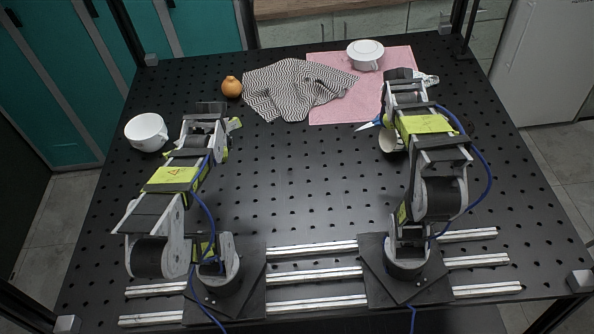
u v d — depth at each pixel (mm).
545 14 1704
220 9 1666
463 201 562
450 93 1327
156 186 621
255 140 1266
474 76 1371
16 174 2063
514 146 1157
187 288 919
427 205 567
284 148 1232
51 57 1769
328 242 1010
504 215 1015
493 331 1381
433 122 648
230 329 1464
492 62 1929
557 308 1020
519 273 915
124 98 1968
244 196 1127
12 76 1824
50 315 886
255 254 976
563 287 886
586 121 2266
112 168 1242
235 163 1210
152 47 1772
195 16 1680
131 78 1884
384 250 872
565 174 2046
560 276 903
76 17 1642
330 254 988
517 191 1058
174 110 1395
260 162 1204
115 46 1754
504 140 1175
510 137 1181
